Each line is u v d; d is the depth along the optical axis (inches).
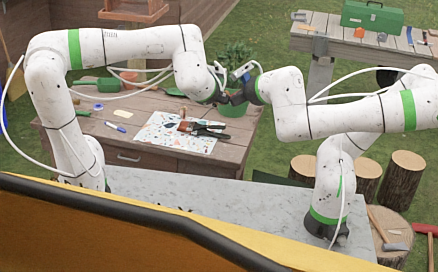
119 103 87.96
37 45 46.71
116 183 68.18
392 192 111.05
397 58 127.58
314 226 59.44
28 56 46.56
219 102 59.83
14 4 158.07
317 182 57.07
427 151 137.56
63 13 179.38
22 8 163.19
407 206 113.00
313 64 138.63
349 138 58.53
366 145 58.54
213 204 64.76
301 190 67.76
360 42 127.73
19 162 127.83
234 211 63.62
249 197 66.19
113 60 51.95
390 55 127.78
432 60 124.27
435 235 105.34
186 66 51.48
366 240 59.22
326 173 55.95
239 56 76.37
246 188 67.89
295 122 51.25
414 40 132.55
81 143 50.35
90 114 83.76
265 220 62.22
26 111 152.27
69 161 49.27
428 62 125.03
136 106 87.07
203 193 66.72
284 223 61.78
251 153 134.01
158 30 51.86
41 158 129.67
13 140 137.07
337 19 145.17
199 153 74.42
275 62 190.12
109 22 175.62
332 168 56.13
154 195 66.10
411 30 140.75
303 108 51.58
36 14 172.64
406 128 47.93
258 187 68.15
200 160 74.37
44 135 84.04
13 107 154.56
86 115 83.24
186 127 78.88
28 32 170.51
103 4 171.62
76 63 50.55
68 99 46.94
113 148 80.31
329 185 54.83
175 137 78.13
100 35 50.26
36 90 44.37
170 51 52.48
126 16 96.68
